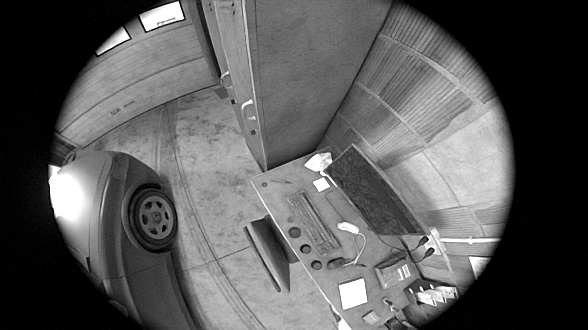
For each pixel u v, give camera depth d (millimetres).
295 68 383
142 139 1831
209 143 1829
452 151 341
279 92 457
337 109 733
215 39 475
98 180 696
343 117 774
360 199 657
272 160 1012
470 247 339
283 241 986
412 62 316
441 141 364
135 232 807
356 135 760
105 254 497
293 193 843
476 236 314
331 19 248
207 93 2262
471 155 284
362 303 585
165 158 1715
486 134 220
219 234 1387
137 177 993
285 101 513
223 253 1309
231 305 1075
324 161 928
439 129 365
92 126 1562
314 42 311
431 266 569
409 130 474
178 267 1199
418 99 379
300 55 342
